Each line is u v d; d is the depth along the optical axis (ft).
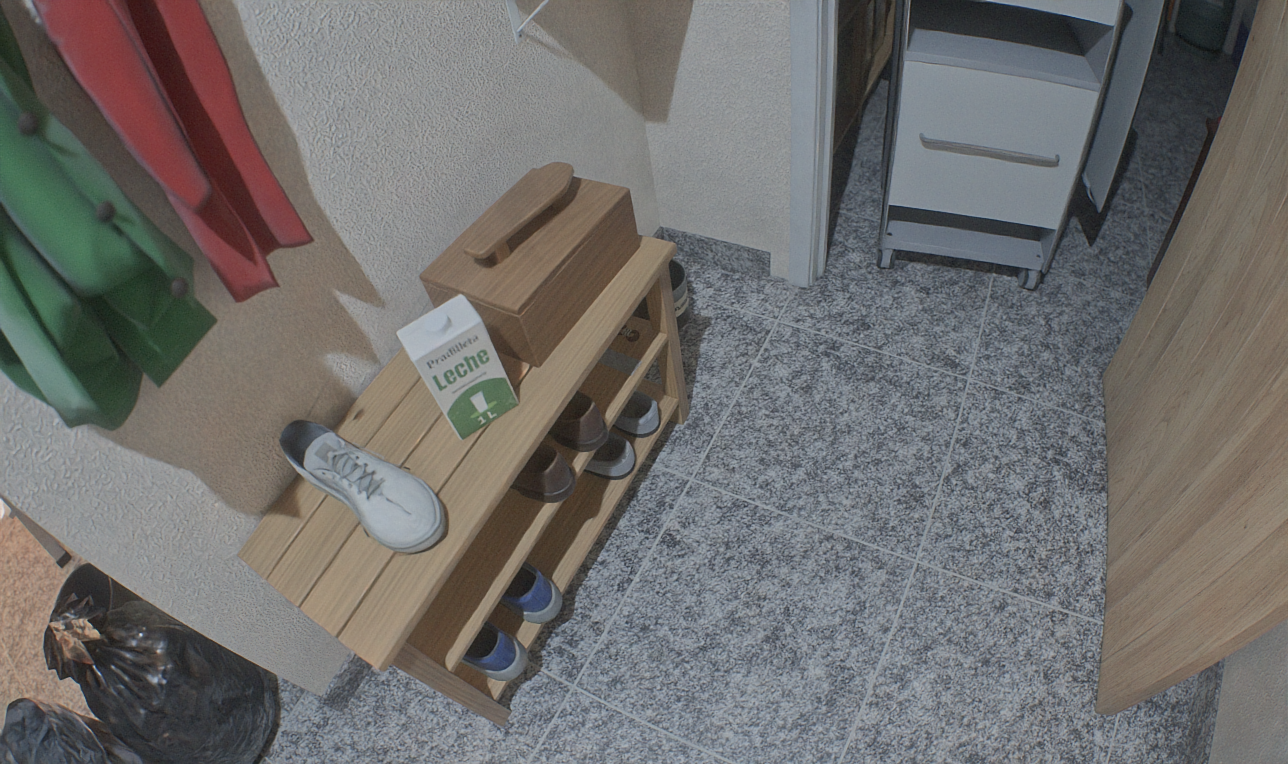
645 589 3.890
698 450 4.467
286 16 2.058
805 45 3.716
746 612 3.733
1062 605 3.459
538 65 3.535
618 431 4.254
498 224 2.903
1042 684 3.191
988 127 4.017
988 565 3.702
